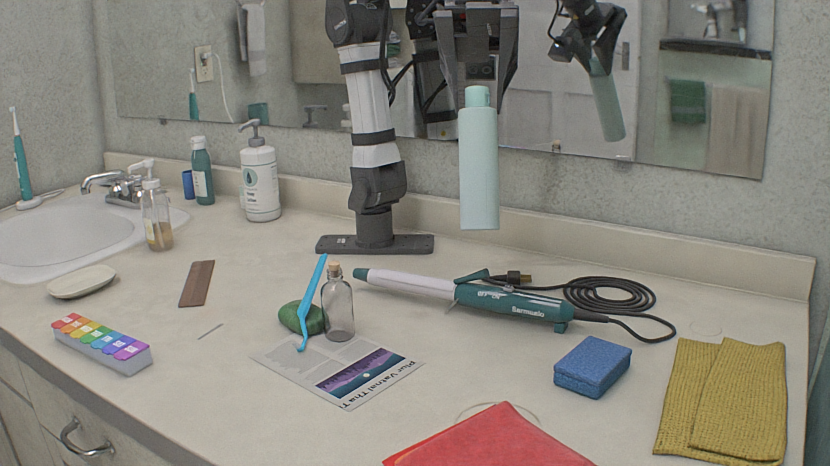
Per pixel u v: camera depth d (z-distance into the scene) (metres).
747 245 0.881
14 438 1.117
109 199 1.377
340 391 0.693
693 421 0.603
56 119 1.520
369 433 0.623
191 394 0.687
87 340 0.748
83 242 1.397
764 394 0.620
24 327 0.830
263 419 0.645
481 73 0.831
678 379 0.677
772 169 0.828
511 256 1.047
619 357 0.691
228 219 1.270
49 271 1.006
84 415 0.789
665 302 0.868
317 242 1.103
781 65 0.777
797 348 0.724
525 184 1.047
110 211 1.334
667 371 0.703
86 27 1.540
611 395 0.667
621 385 0.684
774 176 0.830
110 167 1.662
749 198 0.859
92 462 0.840
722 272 0.897
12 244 1.304
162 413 0.650
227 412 0.656
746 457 0.534
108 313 0.877
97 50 1.574
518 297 0.813
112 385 0.698
